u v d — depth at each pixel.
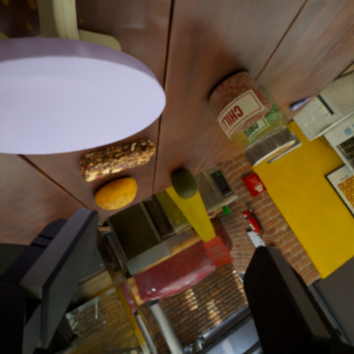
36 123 0.099
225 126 0.268
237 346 5.510
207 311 5.555
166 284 3.550
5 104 0.083
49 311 0.056
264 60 0.270
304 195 3.779
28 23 0.116
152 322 5.327
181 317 5.445
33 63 0.074
